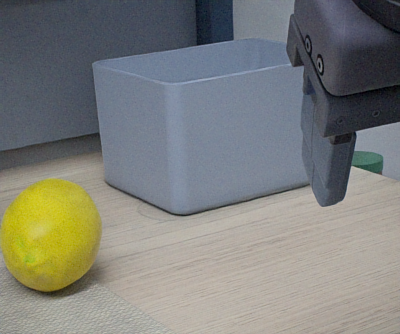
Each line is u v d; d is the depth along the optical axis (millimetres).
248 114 1002
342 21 445
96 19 1211
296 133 1040
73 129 1215
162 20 1261
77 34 1201
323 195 523
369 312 753
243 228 947
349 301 775
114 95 1046
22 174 1159
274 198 1030
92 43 1213
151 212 1006
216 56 1170
